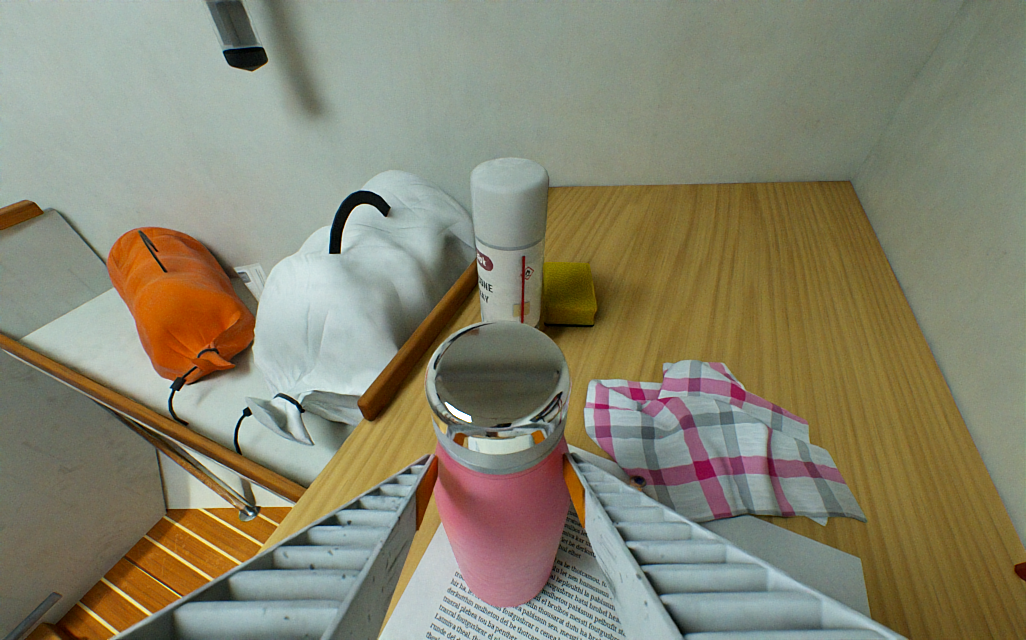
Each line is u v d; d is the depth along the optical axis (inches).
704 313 18.74
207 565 39.77
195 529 42.27
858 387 15.51
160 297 23.74
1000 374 13.64
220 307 25.74
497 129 26.08
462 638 10.03
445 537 11.76
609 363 16.59
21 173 27.69
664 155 27.46
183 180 28.22
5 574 32.17
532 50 23.01
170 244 27.69
